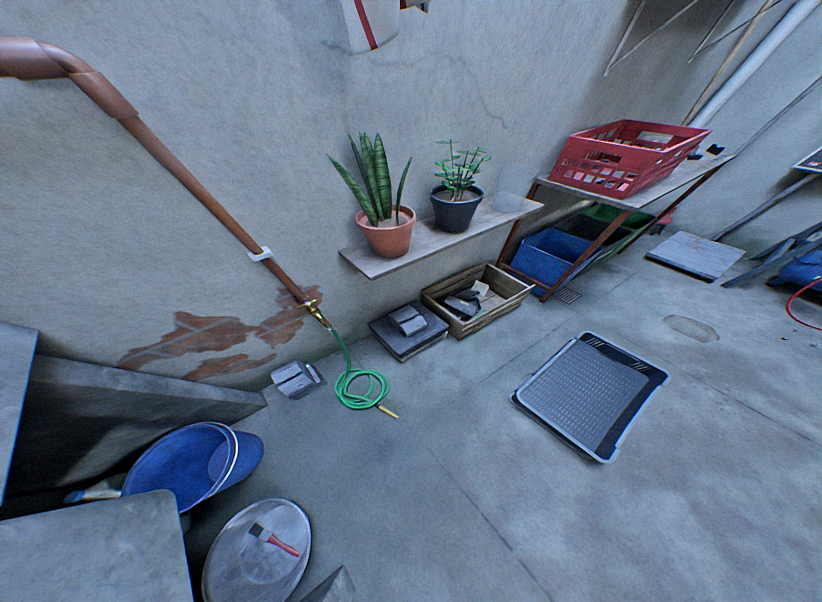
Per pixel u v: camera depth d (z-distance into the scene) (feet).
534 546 2.403
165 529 1.256
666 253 5.103
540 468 2.832
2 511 1.935
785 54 3.630
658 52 2.577
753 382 3.443
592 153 3.509
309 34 1.126
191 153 1.218
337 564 2.357
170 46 0.951
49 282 1.305
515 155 2.604
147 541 1.159
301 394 3.349
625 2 1.898
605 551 2.367
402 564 2.345
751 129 4.250
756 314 4.248
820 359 3.650
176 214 1.379
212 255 1.668
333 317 3.119
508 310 4.275
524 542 2.424
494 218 2.563
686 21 2.443
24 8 0.758
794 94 3.773
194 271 1.685
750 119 4.194
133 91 0.985
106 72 0.919
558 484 2.727
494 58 1.678
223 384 2.935
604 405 3.255
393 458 2.939
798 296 4.501
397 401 3.400
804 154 4.034
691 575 2.248
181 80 1.028
